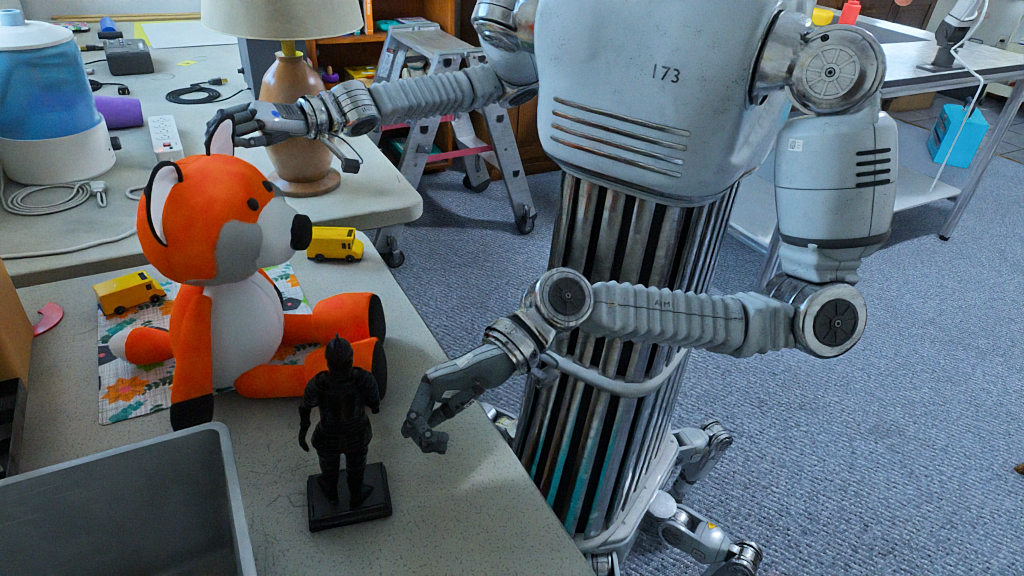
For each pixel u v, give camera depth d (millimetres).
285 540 613
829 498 1613
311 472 682
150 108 1557
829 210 681
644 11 709
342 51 2820
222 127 712
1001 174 3650
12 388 700
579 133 815
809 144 678
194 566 581
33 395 746
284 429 729
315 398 534
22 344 775
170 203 615
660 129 752
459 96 1078
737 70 683
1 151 1146
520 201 2601
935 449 1784
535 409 1103
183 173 638
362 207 1200
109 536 533
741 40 671
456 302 2216
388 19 2846
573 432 1081
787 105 891
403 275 2335
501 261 2466
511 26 840
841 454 1743
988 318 2368
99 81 1698
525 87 1117
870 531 1538
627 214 905
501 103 1147
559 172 3230
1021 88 2499
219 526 582
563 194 944
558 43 779
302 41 1611
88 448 688
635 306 680
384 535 625
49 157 1150
